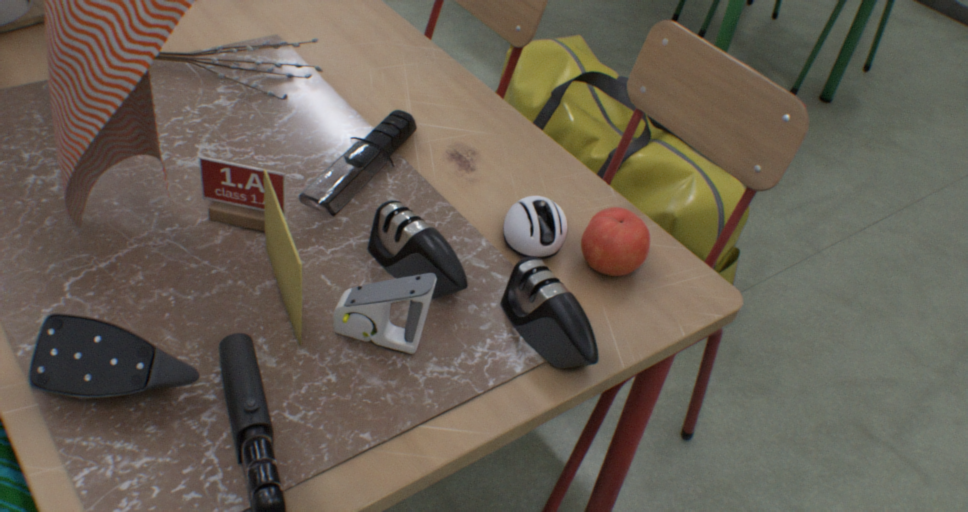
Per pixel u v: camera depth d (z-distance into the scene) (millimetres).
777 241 2270
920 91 3030
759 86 1355
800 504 1654
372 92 1349
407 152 1241
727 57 1391
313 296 998
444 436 877
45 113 1194
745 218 1839
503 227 1141
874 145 2709
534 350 979
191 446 827
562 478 1467
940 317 2124
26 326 910
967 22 3517
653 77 1500
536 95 2129
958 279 2248
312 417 871
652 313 1054
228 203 1069
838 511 1653
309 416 871
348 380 912
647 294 1079
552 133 2073
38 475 787
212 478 805
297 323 923
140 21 836
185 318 947
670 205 1798
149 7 836
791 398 1857
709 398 1827
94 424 832
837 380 1916
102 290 962
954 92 3059
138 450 817
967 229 2426
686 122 1461
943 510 1687
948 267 2281
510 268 1078
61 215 1045
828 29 2741
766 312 2055
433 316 998
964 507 1699
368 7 1563
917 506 1686
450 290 996
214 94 1283
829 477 1712
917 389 1927
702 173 1842
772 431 1781
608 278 1092
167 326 935
